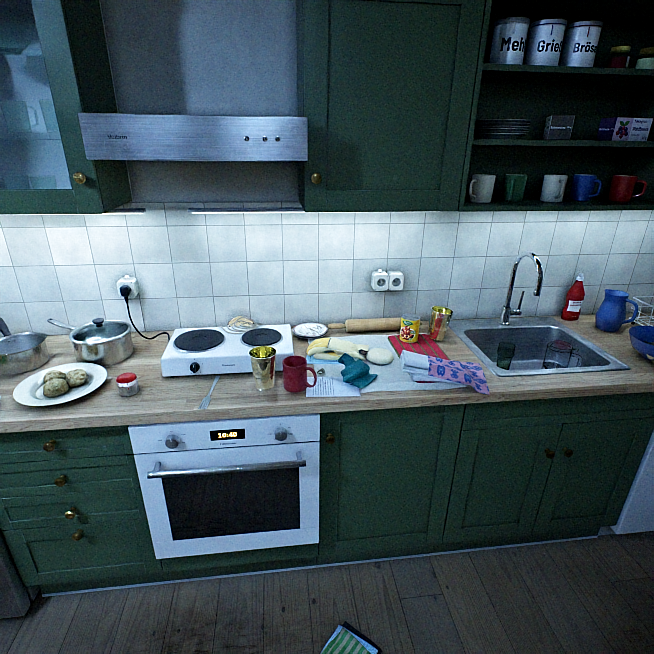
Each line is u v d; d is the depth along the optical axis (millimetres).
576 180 1606
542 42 1357
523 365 1958
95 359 1537
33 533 1485
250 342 1566
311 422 1390
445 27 1249
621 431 1638
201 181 1633
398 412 1470
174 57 1464
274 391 1422
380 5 1207
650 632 1601
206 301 1819
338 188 1395
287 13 1454
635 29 1580
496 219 1832
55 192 1289
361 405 1390
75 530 1502
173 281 1767
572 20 1543
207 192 1652
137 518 1515
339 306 1904
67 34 1142
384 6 1210
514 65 1316
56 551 1540
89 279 1721
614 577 1801
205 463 1403
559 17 1534
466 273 1916
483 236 1856
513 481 1686
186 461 1391
